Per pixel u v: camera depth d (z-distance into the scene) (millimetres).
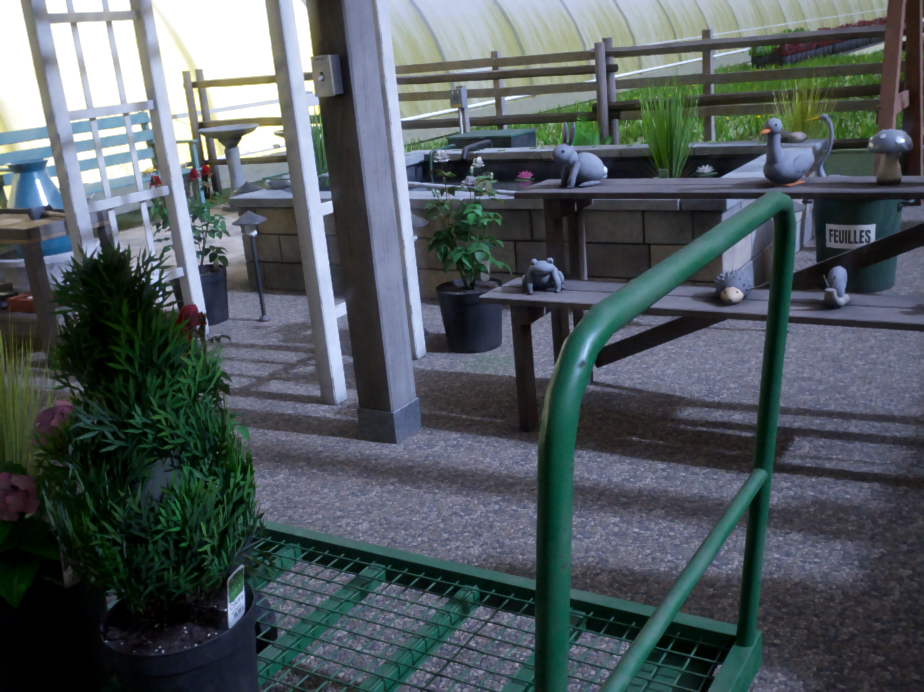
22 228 4412
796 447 2901
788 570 2272
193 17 10148
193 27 10077
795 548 2361
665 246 4229
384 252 3069
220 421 1774
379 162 3012
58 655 1492
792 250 1292
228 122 9089
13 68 8271
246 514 1328
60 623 1481
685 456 2912
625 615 1626
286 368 4084
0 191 6930
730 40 6601
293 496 2896
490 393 3576
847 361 3553
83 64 4060
